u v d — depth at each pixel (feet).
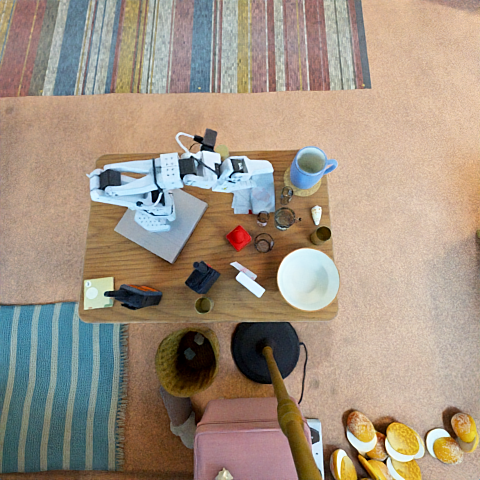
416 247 3.940
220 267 2.252
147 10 5.007
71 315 3.828
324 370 3.619
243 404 3.038
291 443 1.260
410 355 3.631
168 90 4.618
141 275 2.256
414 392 3.534
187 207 2.311
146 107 4.573
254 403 3.050
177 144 4.406
